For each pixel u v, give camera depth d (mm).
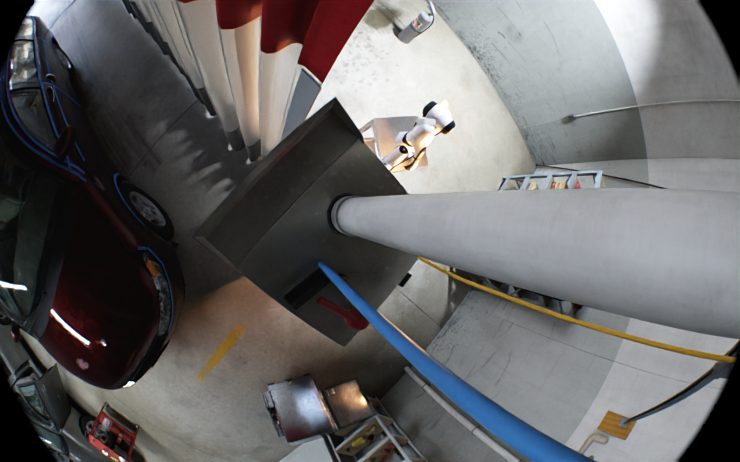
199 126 1996
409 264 917
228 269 2201
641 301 88
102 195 934
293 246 741
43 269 517
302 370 2542
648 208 92
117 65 1398
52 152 527
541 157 4039
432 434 2087
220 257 614
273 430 2369
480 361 2517
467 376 2474
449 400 2358
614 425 718
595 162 3024
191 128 1961
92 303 822
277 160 709
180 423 1806
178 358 1922
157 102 1752
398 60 2863
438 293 3288
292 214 736
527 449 89
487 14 2582
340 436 2754
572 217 154
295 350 2506
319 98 2490
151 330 1154
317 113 690
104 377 823
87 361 728
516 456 1248
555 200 179
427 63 3057
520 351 2224
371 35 2688
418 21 2412
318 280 716
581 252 140
